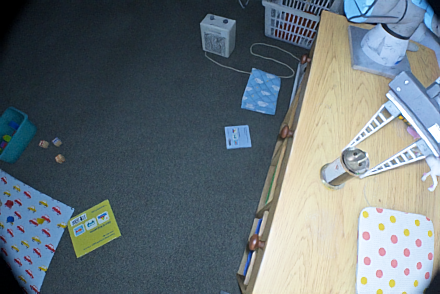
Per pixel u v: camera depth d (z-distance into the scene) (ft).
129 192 3.958
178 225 3.717
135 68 5.263
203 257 3.501
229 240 3.616
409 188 1.405
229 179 4.066
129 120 4.619
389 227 1.246
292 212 1.351
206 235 3.650
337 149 1.535
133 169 4.149
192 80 5.085
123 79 5.114
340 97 1.734
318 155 1.516
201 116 4.661
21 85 5.129
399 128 1.613
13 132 4.347
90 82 5.094
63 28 6.090
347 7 1.533
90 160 4.224
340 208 1.358
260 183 4.034
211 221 3.747
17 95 4.985
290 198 1.389
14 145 4.021
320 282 1.176
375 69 1.814
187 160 4.229
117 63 5.349
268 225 1.668
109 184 4.019
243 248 3.562
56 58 5.507
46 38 5.924
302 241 1.277
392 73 1.800
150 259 3.478
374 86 1.792
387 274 1.129
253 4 6.405
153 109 4.738
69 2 6.757
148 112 4.705
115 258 3.469
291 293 1.155
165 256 3.502
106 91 4.964
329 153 1.522
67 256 3.449
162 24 5.992
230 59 5.374
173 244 3.585
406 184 1.418
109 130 4.516
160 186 4.009
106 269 3.389
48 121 4.626
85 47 5.652
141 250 3.536
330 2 6.513
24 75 5.283
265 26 5.477
